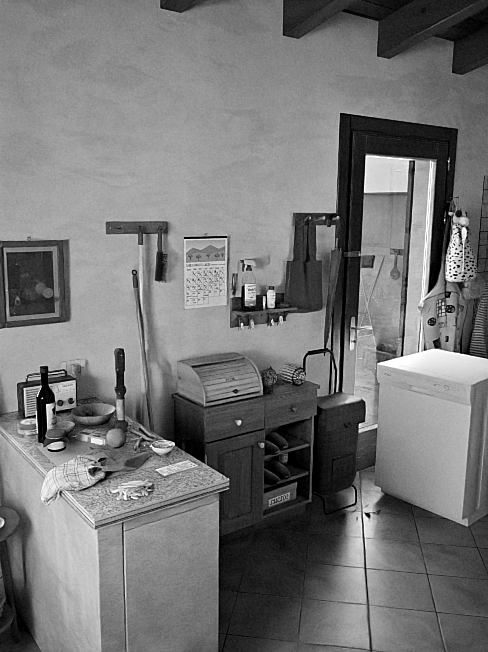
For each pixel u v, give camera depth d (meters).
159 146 3.086
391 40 3.759
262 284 3.608
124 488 2.066
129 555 2.017
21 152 2.704
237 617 2.807
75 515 2.071
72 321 2.961
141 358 3.163
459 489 3.559
